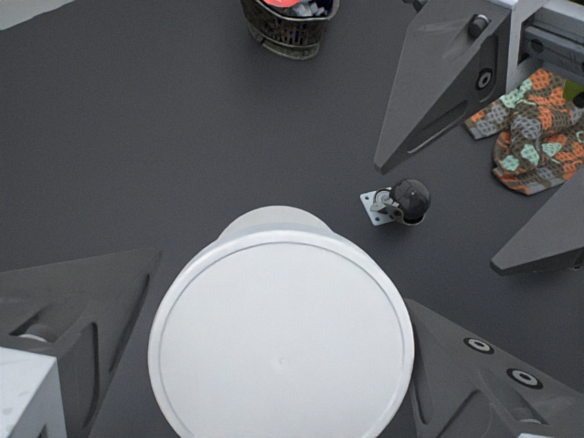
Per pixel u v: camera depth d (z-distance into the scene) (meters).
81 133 0.435
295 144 0.452
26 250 0.362
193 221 0.392
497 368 0.097
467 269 0.390
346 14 0.587
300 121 0.470
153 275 0.120
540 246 0.107
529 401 0.085
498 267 0.112
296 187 0.422
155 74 0.490
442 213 0.421
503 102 0.491
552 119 0.457
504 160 0.454
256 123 0.463
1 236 0.367
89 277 0.094
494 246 0.406
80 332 0.072
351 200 0.420
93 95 0.465
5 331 0.066
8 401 0.054
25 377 0.057
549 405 0.085
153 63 0.500
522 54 0.149
